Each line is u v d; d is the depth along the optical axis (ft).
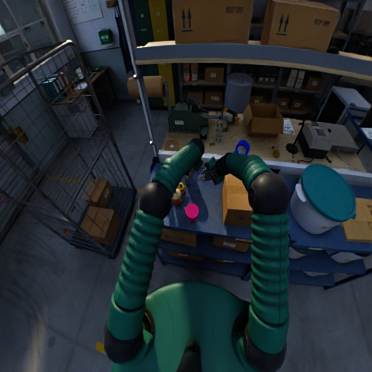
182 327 1.498
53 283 5.438
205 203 3.322
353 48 6.649
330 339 3.895
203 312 1.558
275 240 0.965
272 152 4.212
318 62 1.975
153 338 1.431
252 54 2.137
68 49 9.605
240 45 2.095
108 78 11.515
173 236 3.925
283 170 3.542
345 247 2.528
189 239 3.820
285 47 1.975
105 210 5.669
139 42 8.498
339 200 2.327
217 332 1.454
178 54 2.339
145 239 1.185
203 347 1.393
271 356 0.951
